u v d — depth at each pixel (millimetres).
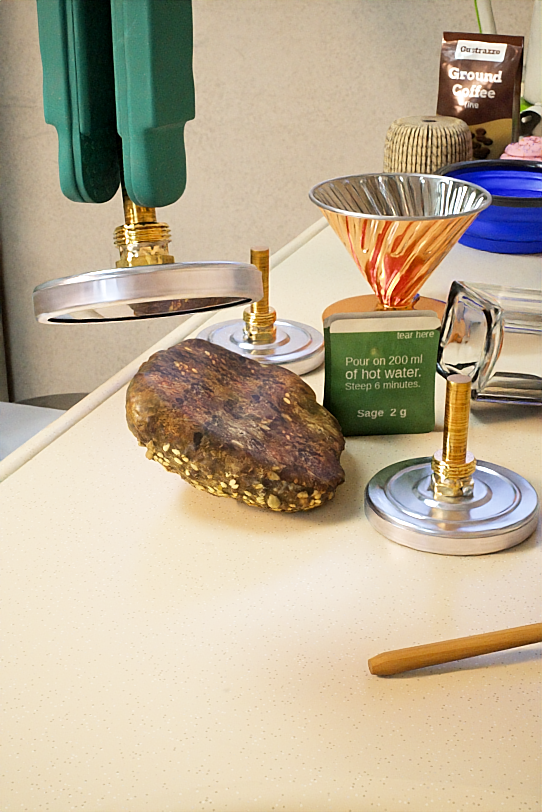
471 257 1011
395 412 703
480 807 440
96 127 464
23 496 643
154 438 604
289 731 474
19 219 1980
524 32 1612
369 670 506
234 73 1769
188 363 651
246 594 560
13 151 1940
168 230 469
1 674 506
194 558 588
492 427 719
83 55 447
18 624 539
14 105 1910
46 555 590
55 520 621
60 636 530
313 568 580
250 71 1759
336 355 687
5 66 1891
